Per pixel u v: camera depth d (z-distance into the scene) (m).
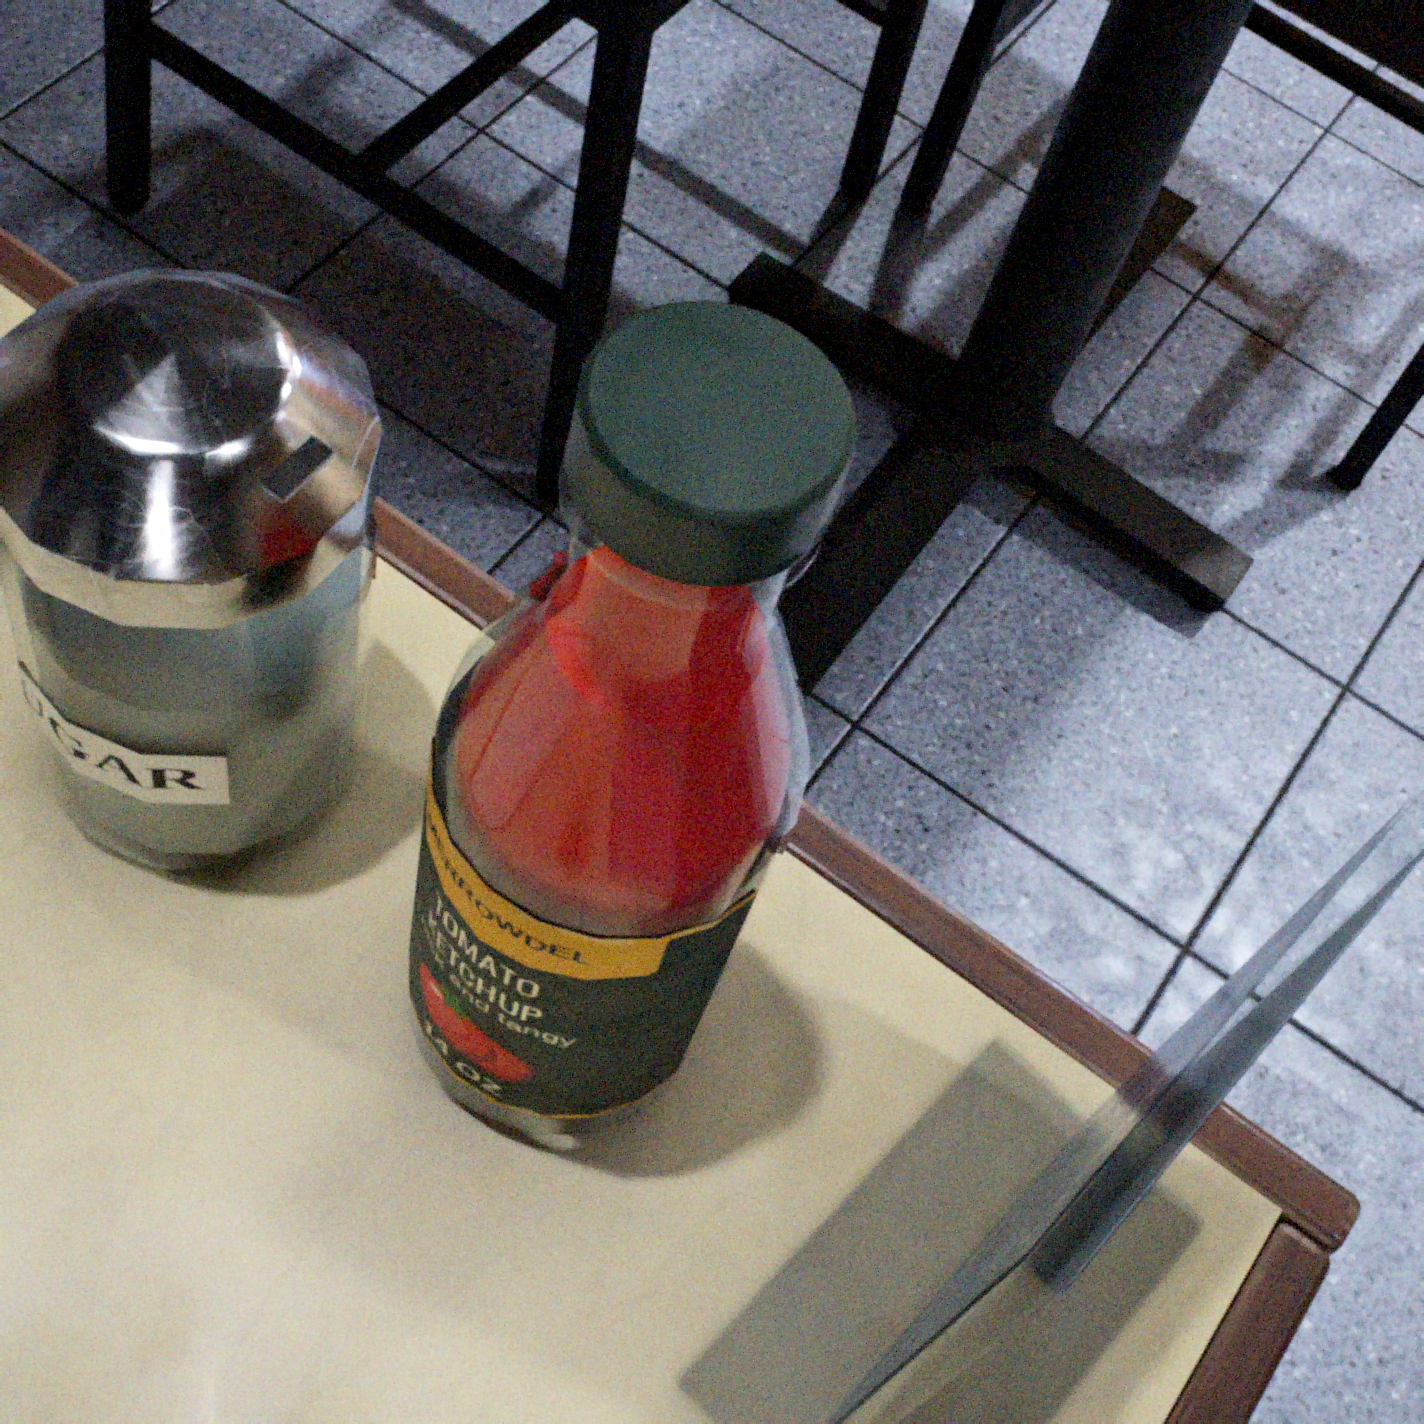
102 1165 0.402
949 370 1.488
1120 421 1.565
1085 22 1.800
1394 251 1.718
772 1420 0.400
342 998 0.429
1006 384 1.405
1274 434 1.586
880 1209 0.426
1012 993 0.457
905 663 1.414
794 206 1.622
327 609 0.396
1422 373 1.456
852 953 0.455
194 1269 0.395
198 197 1.519
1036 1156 0.438
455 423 1.453
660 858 0.319
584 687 0.301
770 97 1.681
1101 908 1.341
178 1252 0.396
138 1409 0.381
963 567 1.466
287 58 1.608
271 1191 0.406
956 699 1.406
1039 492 1.514
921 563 1.461
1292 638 1.485
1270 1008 0.332
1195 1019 0.358
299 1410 0.386
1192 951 1.337
